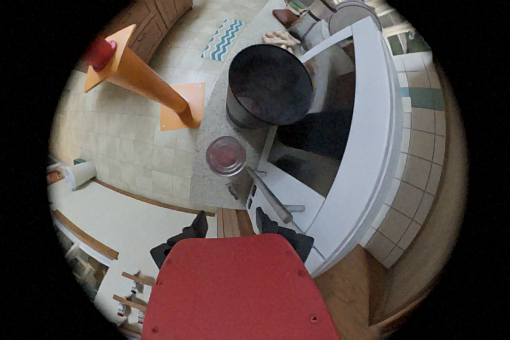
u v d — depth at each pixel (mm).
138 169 826
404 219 135
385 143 50
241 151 190
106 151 528
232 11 431
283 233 100
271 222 116
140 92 254
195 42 566
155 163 904
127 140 669
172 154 956
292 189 158
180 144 959
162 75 608
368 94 59
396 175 200
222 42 668
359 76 63
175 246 57
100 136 416
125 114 559
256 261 53
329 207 95
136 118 652
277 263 51
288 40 190
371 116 61
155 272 350
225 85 225
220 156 180
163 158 928
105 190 530
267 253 60
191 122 921
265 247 66
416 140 115
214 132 259
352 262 186
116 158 639
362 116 70
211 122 248
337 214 85
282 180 187
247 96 249
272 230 99
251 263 51
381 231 206
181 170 1043
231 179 315
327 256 77
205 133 252
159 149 882
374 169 59
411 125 126
